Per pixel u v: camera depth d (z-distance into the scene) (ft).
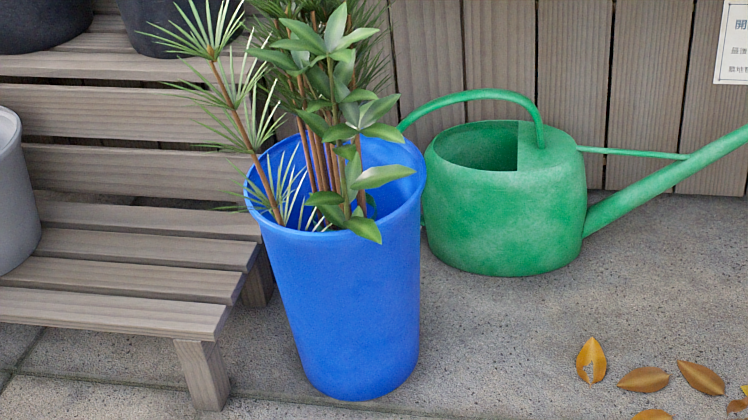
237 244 3.962
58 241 4.067
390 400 3.769
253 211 3.290
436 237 4.436
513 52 4.438
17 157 3.812
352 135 2.631
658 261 4.415
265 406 3.786
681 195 4.867
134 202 5.167
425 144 4.851
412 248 3.483
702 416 3.594
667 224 4.660
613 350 3.930
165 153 4.076
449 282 4.383
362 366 3.634
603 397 3.709
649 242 4.544
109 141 5.257
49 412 3.835
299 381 3.894
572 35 4.328
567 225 4.257
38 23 4.034
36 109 4.068
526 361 3.908
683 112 4.467
